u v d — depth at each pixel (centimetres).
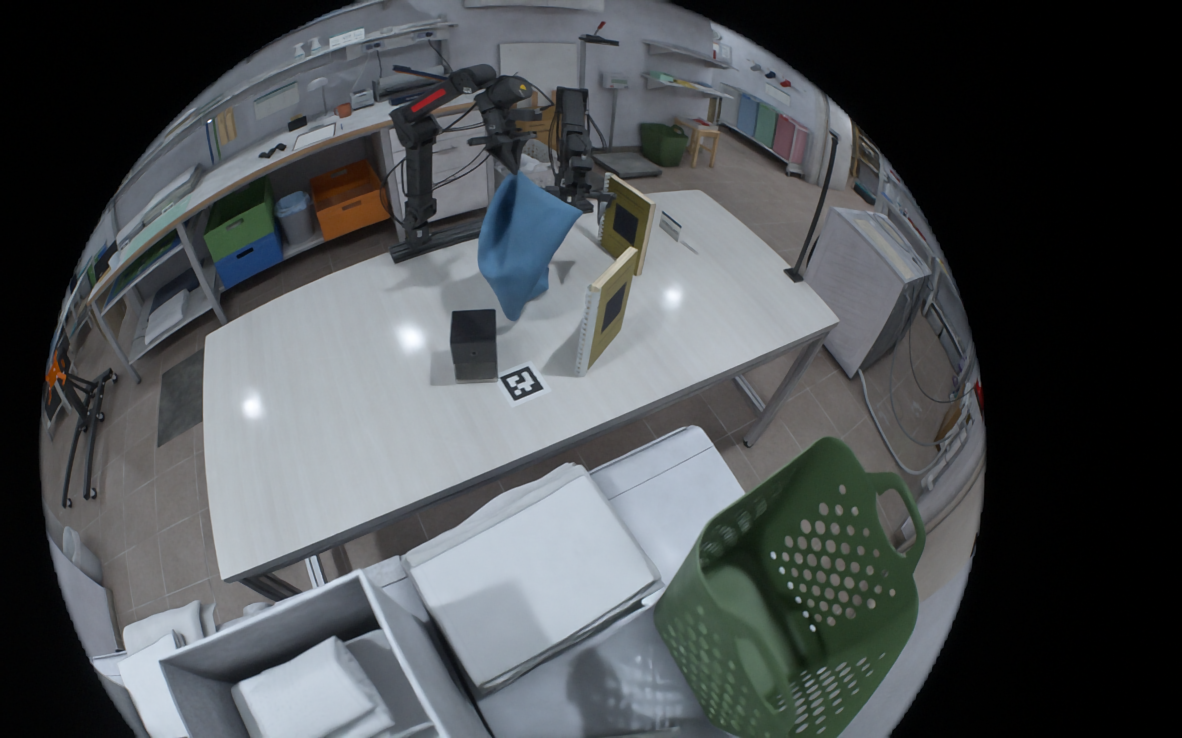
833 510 53.7
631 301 110.1
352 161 244.4
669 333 104.9
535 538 67.1
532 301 109.6
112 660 56.1
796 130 283.2
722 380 106.3
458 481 86.5
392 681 47.5
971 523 62.7
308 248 230.9
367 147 233.9
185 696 35.5
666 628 61.1
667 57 229.6
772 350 103.7
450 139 198.0
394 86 187.3
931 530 121.2
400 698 46.4
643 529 77.5
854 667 43.2
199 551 159.0
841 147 291.6
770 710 34.3
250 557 78.2
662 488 81.2
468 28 175.8
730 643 39.8
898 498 166.4
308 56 141.8
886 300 150.5
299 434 91.8
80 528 156.5
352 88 181.7
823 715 38.1
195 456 182.1
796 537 62.6
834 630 56.0
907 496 38.7
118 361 222.2
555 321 106.2
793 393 197.2
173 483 174.8
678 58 230.5
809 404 194.1
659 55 227.3
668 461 83.9
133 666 50.0
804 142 306.5
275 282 241.2
